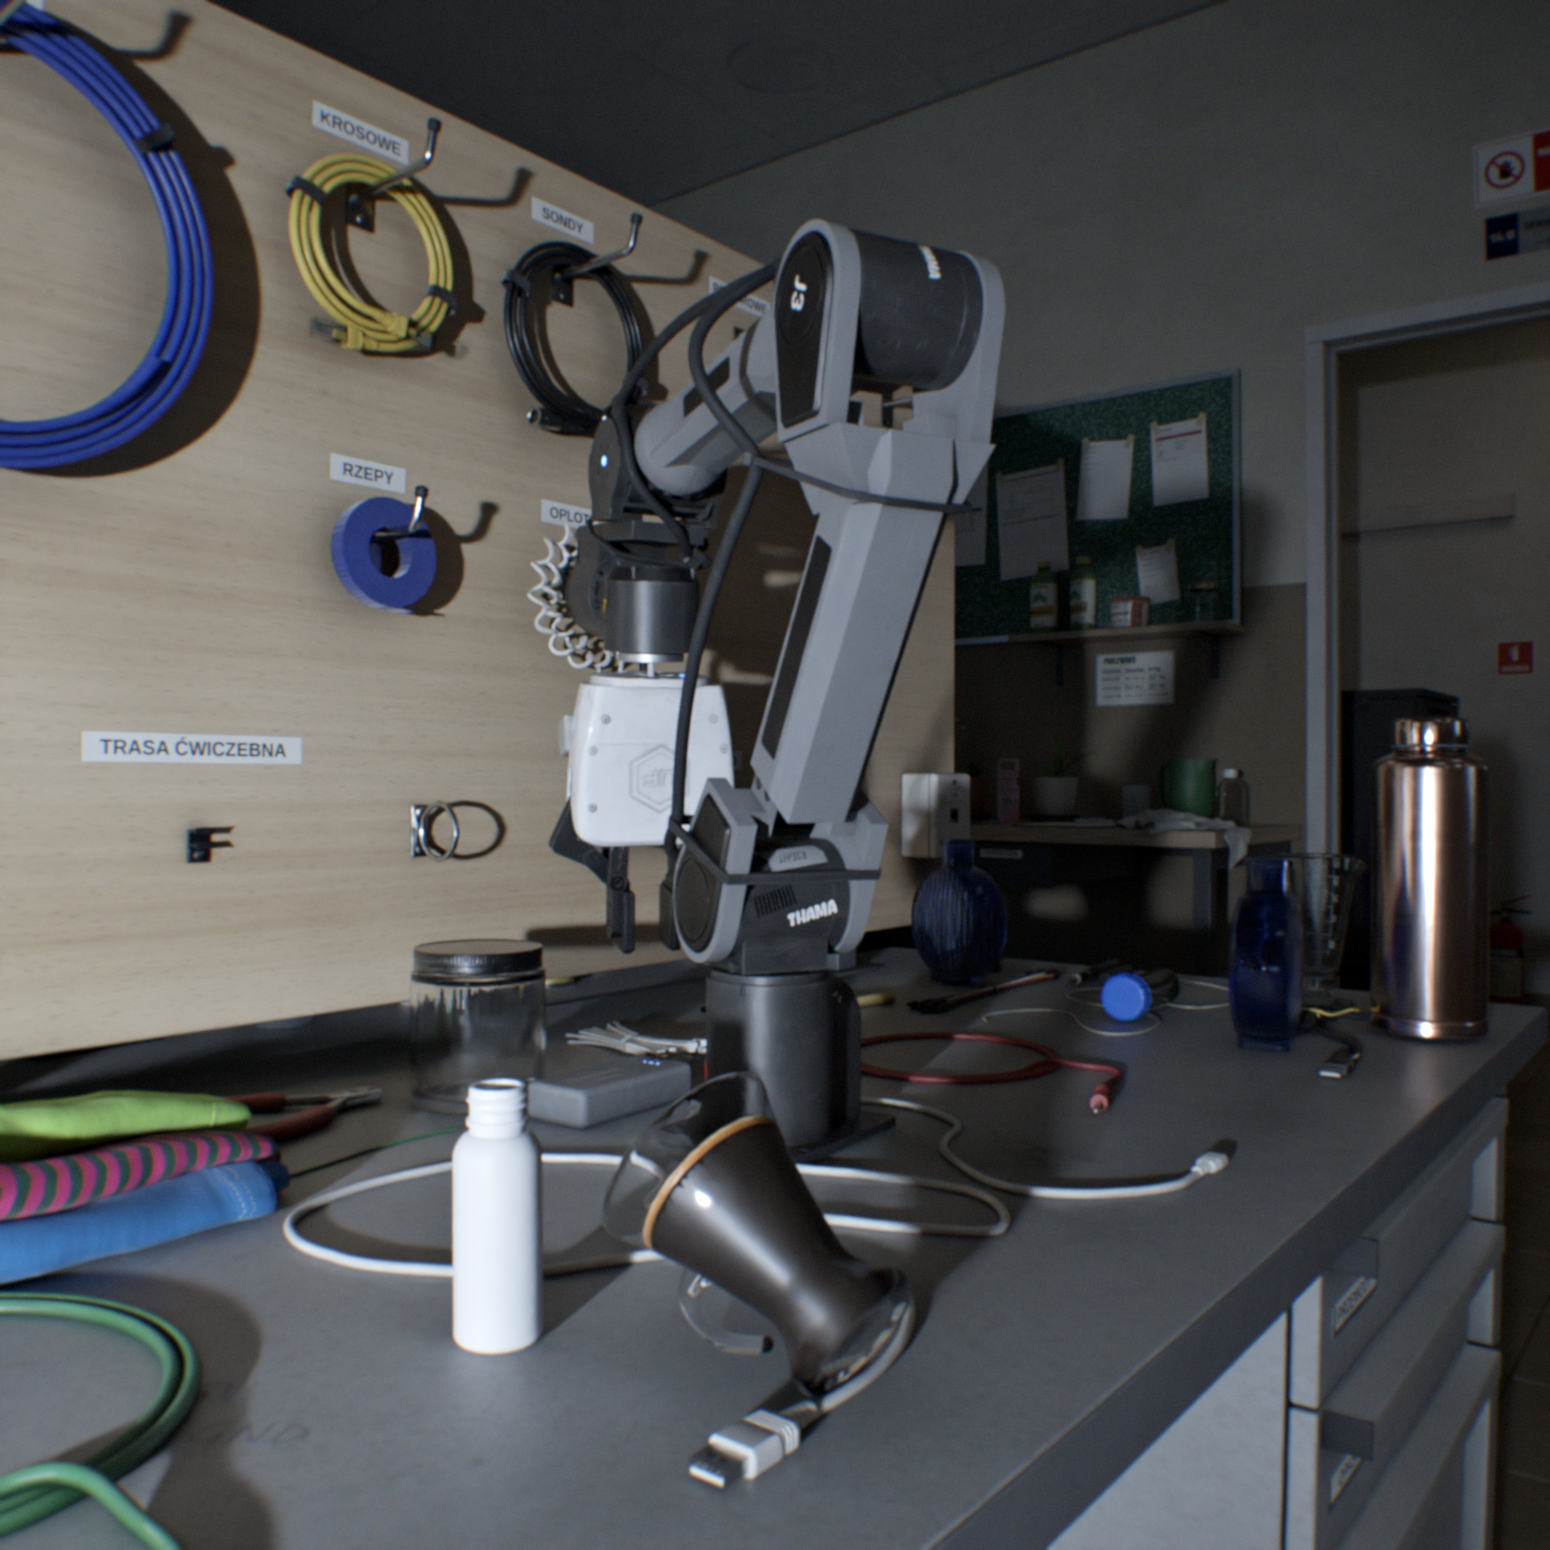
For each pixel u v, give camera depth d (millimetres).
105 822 692
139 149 676
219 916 743
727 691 1091
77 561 680
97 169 684
